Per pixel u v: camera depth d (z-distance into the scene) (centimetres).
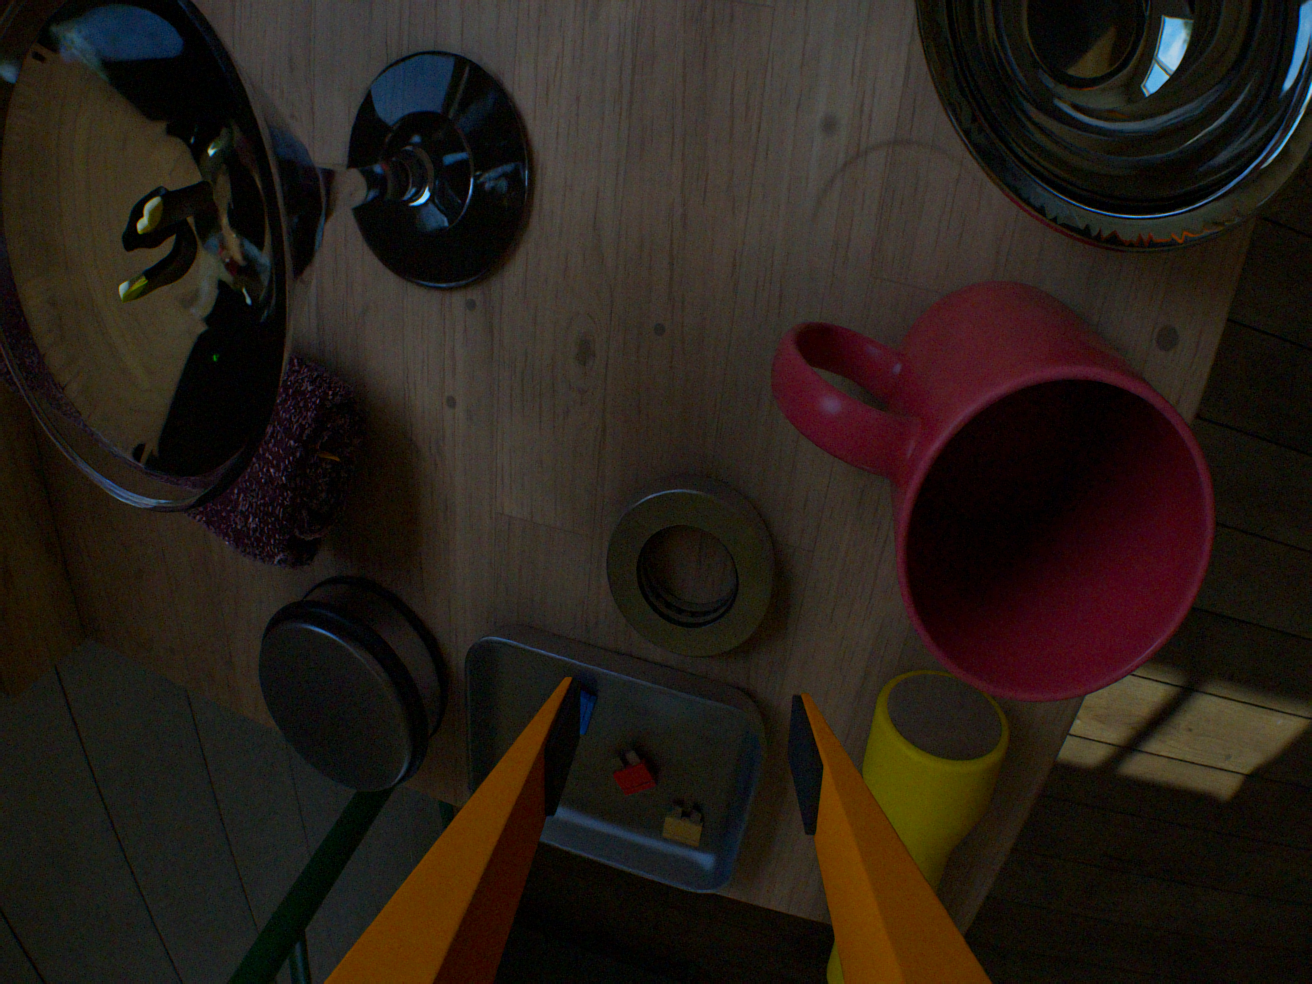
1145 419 18.4
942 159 22.3
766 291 25.6
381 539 34.5
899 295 24.4
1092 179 19.1
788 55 22.3
